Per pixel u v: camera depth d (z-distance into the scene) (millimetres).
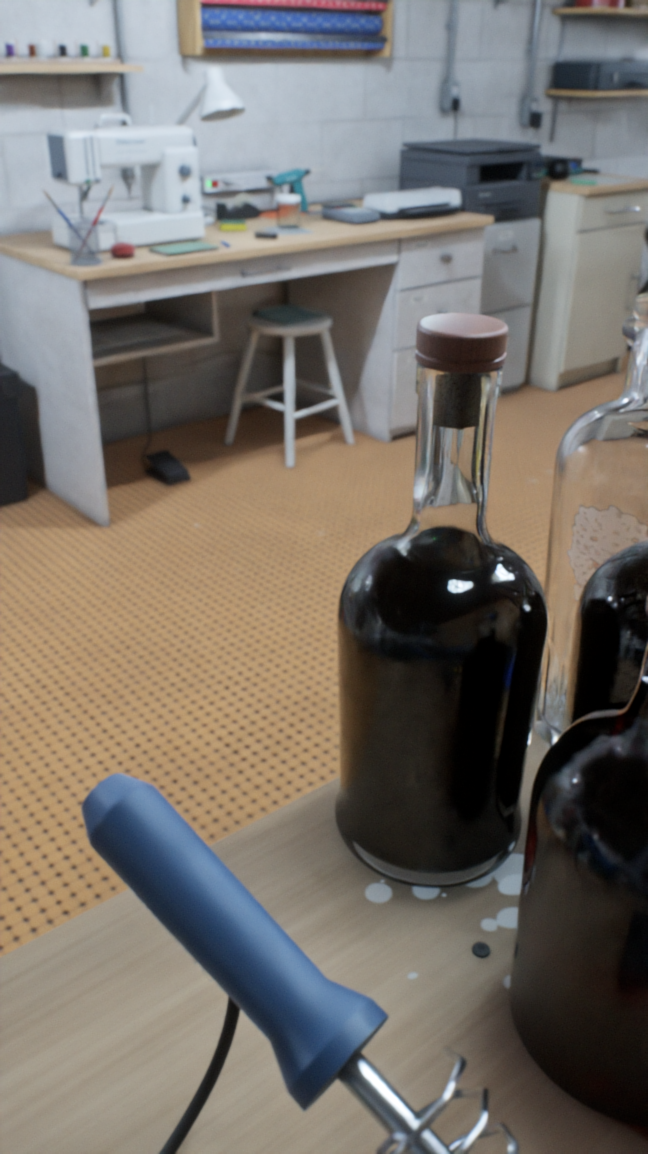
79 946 415
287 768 1906
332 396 3668
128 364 3417
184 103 3194
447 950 415
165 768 1903
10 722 2028
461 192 3495
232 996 263
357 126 3659
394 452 3417
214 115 2933
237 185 3389
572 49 4222
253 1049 373
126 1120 348
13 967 405
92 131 2609
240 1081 361
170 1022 383
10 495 2983
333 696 2120
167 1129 345
